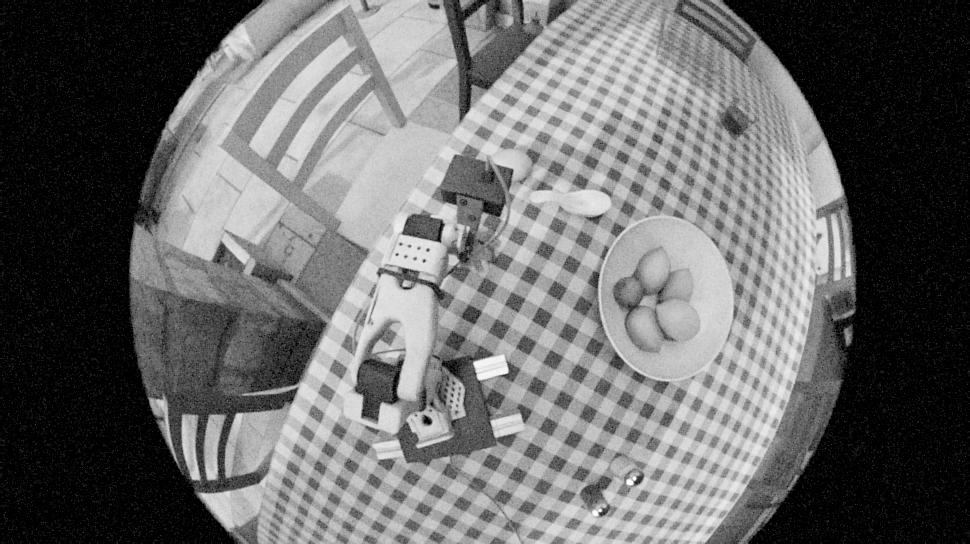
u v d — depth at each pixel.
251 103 0.413
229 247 1.026
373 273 0.543
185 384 0.466
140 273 0.259
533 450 0.502
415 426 0.408
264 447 0.759
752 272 0.553
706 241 0.466
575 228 0.563
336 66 0.566
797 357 0.512
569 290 0.546
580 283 0.548
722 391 0.514
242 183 1.399
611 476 0.492
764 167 0.601
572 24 0.659
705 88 0.633
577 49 0.642
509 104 0.605
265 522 0.443
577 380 0.522
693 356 0.465
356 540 0.461
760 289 0.547
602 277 0.448
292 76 0.481
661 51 0.652
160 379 0.344
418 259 0.276
